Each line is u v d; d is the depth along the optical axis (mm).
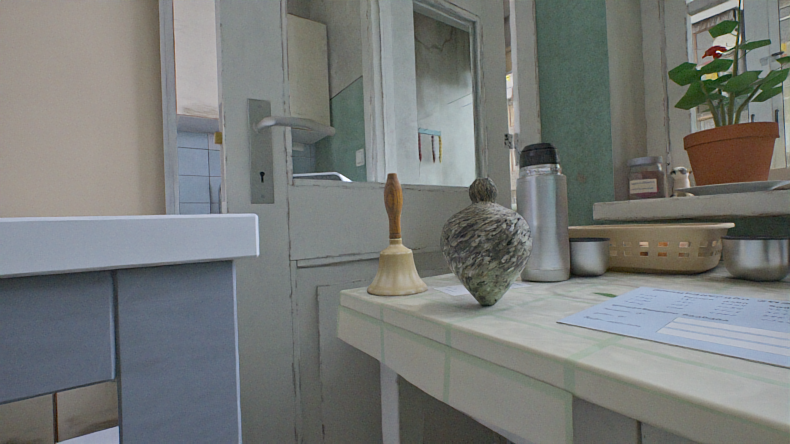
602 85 869
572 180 938
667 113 944
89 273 151
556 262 492
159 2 1224
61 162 1105
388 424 470
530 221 504
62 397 1241
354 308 457
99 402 1296
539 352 240
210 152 2022
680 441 216
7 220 131
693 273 514
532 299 393
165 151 1221
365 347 433
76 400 1261
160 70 1253
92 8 1156
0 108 1036
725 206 616
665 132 933
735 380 187
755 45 627
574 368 219
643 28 967
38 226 135
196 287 172
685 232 497
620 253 558
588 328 282
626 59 912
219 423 176
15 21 1058
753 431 153
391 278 453
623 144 889
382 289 448
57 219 139
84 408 1273
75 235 141
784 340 238
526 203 508
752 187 634
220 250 169
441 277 575
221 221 170
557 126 968
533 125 1016
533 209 500
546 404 235
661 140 941
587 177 906
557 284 475
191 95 1712
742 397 170
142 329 160
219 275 178
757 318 288
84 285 150
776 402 164
